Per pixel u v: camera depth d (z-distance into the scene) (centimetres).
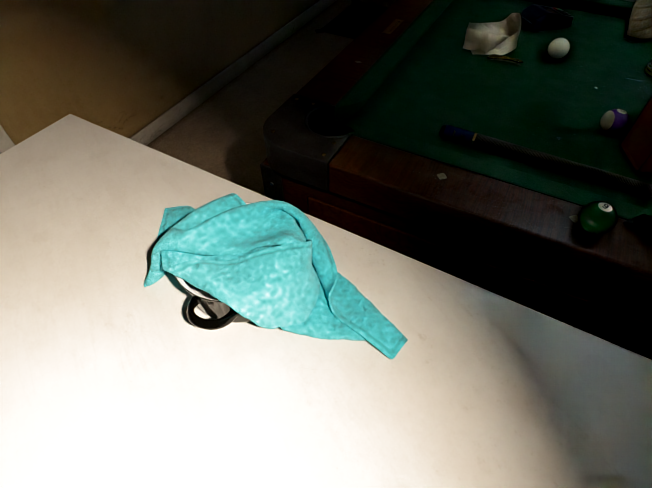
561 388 59.9
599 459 53.9
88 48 173.4
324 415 57.4
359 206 90.8
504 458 54.0
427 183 80.2
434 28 134.2
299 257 62.4
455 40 128.7
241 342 64.4
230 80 259.6
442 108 104.5
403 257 75.1
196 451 54.4
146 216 81.6
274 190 100.3
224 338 64.8
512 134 97.6
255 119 234.1
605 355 63.1
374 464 53.5
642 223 71.9
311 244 64.8
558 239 71.2
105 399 58.7
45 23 155.4
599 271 71.0
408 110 103.9
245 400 58.7
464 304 68.8
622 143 93.9
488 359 62.7
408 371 61.4
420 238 88.1
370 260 74.7
